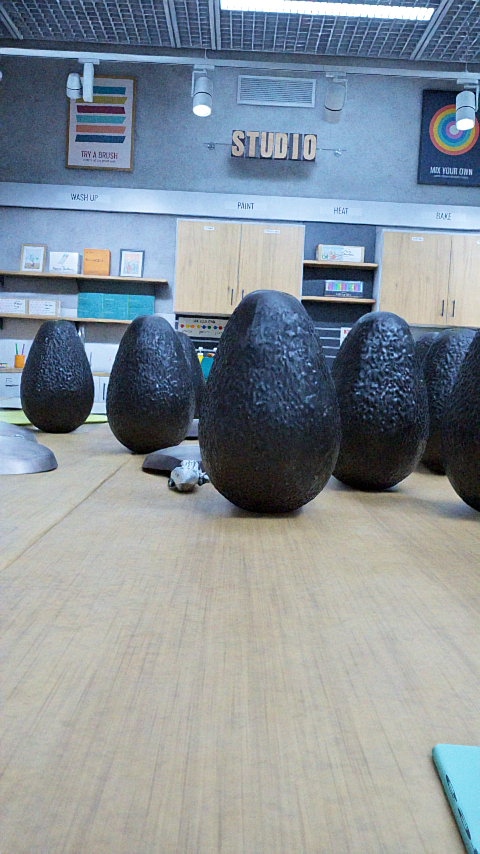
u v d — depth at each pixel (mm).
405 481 541
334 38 6421
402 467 475
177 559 288
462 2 5731
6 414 942
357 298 6698
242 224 6516
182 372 619
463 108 5064
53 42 6741
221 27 6329
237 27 6330
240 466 370
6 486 434
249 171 6815
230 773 137
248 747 147
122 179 6815
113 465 547
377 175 6821
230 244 6526
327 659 195
